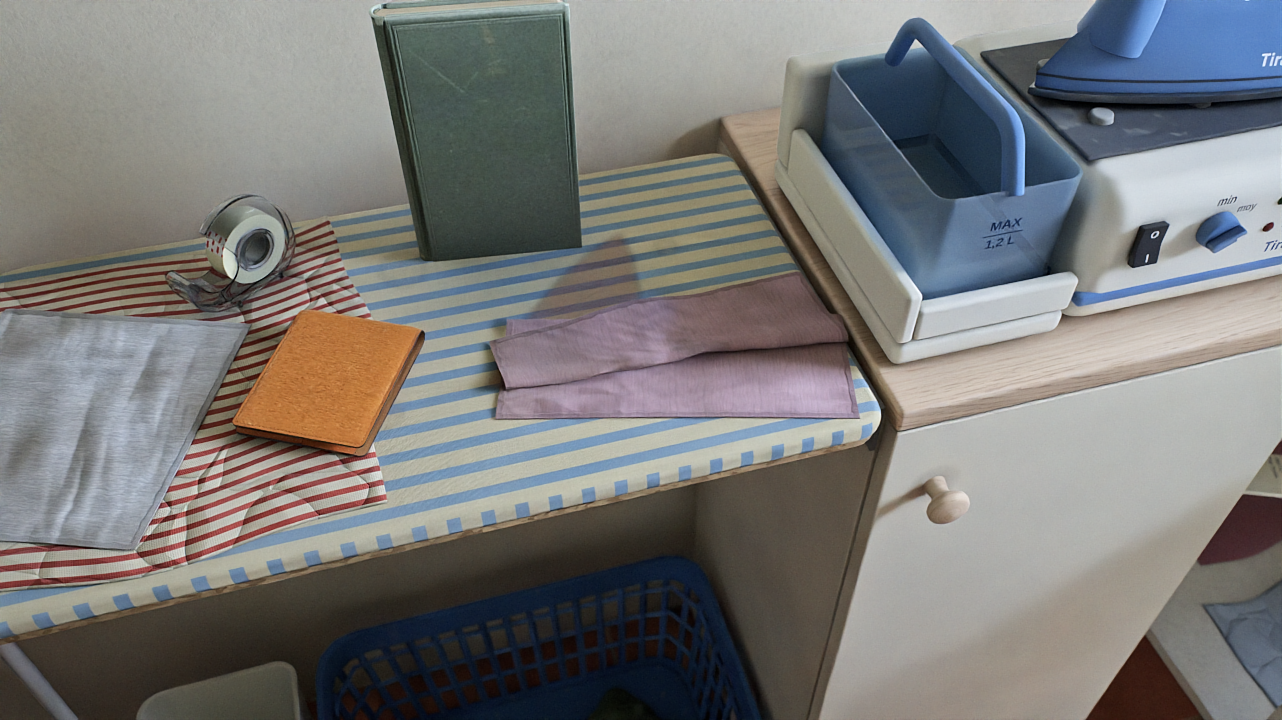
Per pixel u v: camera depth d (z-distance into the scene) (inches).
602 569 57.78
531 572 56.00
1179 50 28.02
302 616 52.95
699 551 56.90
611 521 54.74
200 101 32.36
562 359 29.01
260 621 52.25
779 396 28.16
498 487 26.06
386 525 25.25
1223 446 34.41
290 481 26.10
